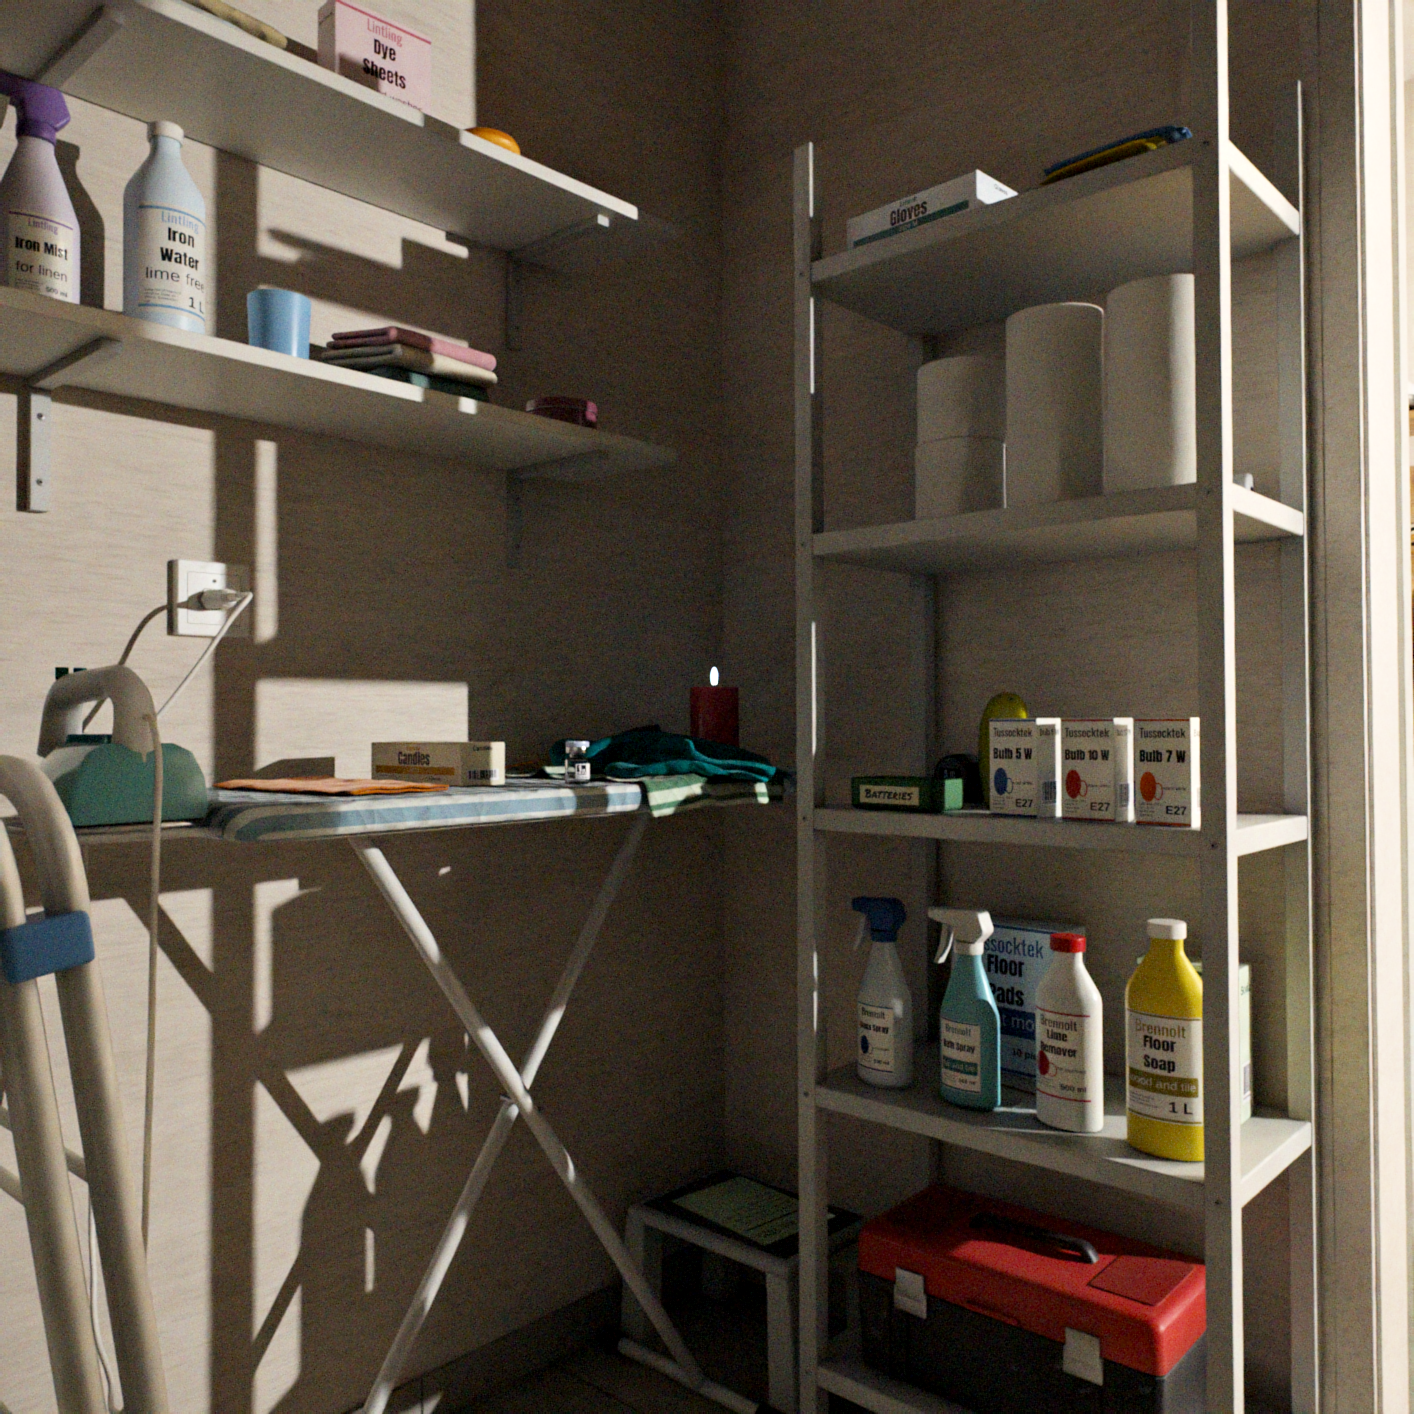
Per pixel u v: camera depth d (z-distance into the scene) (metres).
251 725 1.440
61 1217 0.434
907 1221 1.542
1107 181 1.290
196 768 1.047
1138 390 1.277
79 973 0.440
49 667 1.273
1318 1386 1.392
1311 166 1.432
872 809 1.519
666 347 1.988
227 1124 1.410
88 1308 0.443
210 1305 1.391
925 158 1.816
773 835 2.001
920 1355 1.474
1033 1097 1.487
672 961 1.976
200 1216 1.384
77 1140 1.286
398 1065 1.584
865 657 1.879
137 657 1.341
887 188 1.862
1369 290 1.409
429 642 1.631
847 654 1.903
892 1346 1.501
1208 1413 1.200
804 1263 1.547
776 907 1.995
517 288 1.737
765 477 2.022
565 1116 1.799
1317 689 1.420
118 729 1.011
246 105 1.319
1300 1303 1.398
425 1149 1.614
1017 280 1.557
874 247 1.495
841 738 1.909
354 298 1.553
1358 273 1.399
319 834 1.094
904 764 1.828
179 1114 1.368
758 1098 2.016
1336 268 1.415
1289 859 1.412
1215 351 1.208
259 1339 1.435
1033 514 1.344
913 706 1.767
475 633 1.689
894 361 1.849
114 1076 0.450
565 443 1.566
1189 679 1.537
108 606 1.319
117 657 1.325
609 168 1.897
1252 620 1.486
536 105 1.787
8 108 1.252
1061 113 1.666
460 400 1.402
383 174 1.487
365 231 1.567
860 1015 1.552
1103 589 1.617
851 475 1.902
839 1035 1.904
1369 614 1.396
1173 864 1.548
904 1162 1.819
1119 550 1.525
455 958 1.655
